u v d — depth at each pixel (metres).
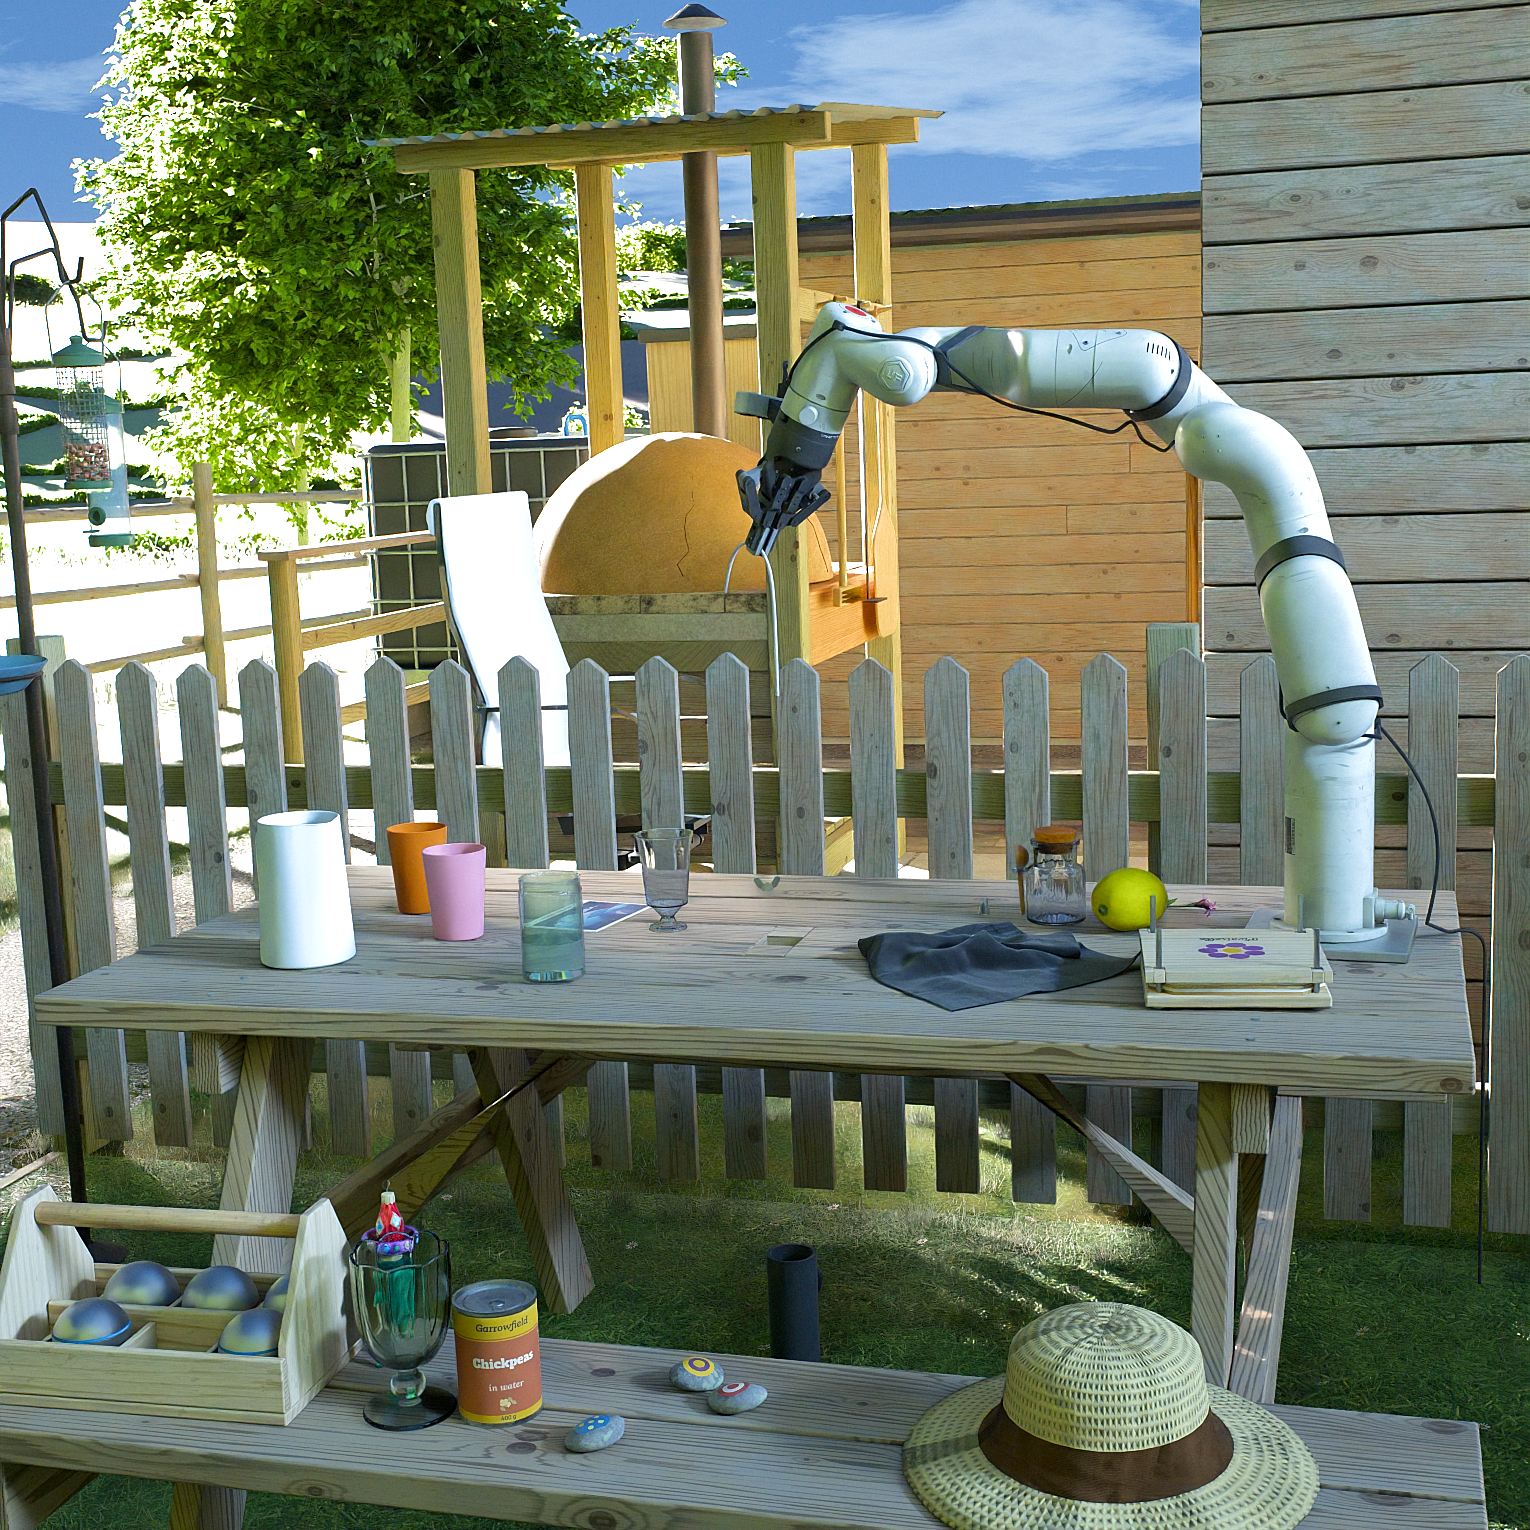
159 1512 2.633
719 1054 2.102
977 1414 1.821
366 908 2.697
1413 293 3.759
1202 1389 1.721
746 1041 2.092
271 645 13.146
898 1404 1.886
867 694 3.367
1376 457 3.822
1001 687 8.662
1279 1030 2.012
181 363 18.440
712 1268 3.337
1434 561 3.823
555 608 5.546
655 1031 2.118
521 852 3.581
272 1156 2.321
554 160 5.353
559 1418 1.884
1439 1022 2.019
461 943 2.489
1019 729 3.308
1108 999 2.143
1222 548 3.923
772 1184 3.703
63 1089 3.419
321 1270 1.955
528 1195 3.040
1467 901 3.904
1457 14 3.666
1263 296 3.831
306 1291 1.925
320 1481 1.819
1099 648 8.524
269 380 17.540
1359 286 3.782
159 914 3.801
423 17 16.969
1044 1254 3.343
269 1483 1.834
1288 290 3.817
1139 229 7.958
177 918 6.029
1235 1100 1.977
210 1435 1.877
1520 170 3.678
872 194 6.163
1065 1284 3.224
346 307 16.700
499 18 17.303
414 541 8.213
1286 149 3.779
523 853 3.581
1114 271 8.267
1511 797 3.119
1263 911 2.446
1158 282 8.227
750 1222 3.493
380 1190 2.651
